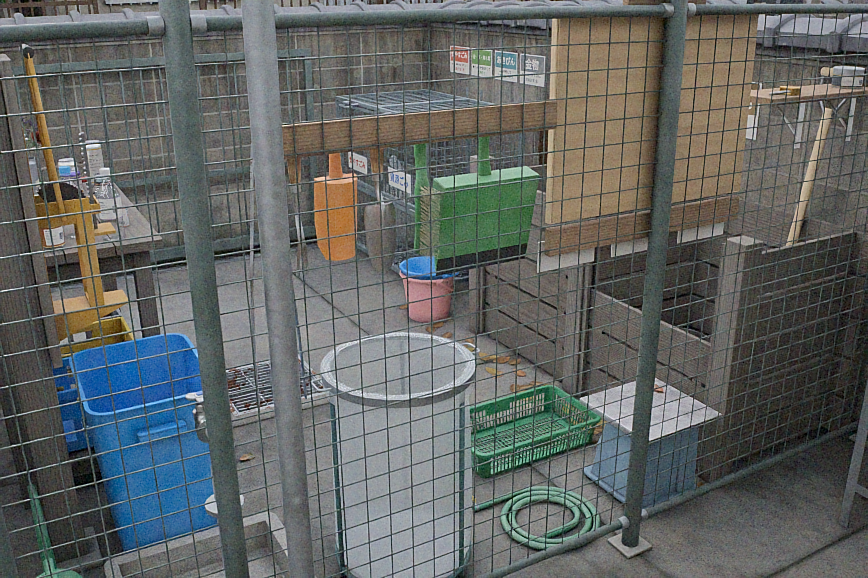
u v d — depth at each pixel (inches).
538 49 162.78
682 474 98.17
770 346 102.19
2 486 102.88
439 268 71.72
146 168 175.51
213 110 178.84
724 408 97.72
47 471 84.10
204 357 58.89
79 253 82.76
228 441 61.64
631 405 98.09
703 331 131.09
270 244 52.28
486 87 181.49
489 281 142.08
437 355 138.77
